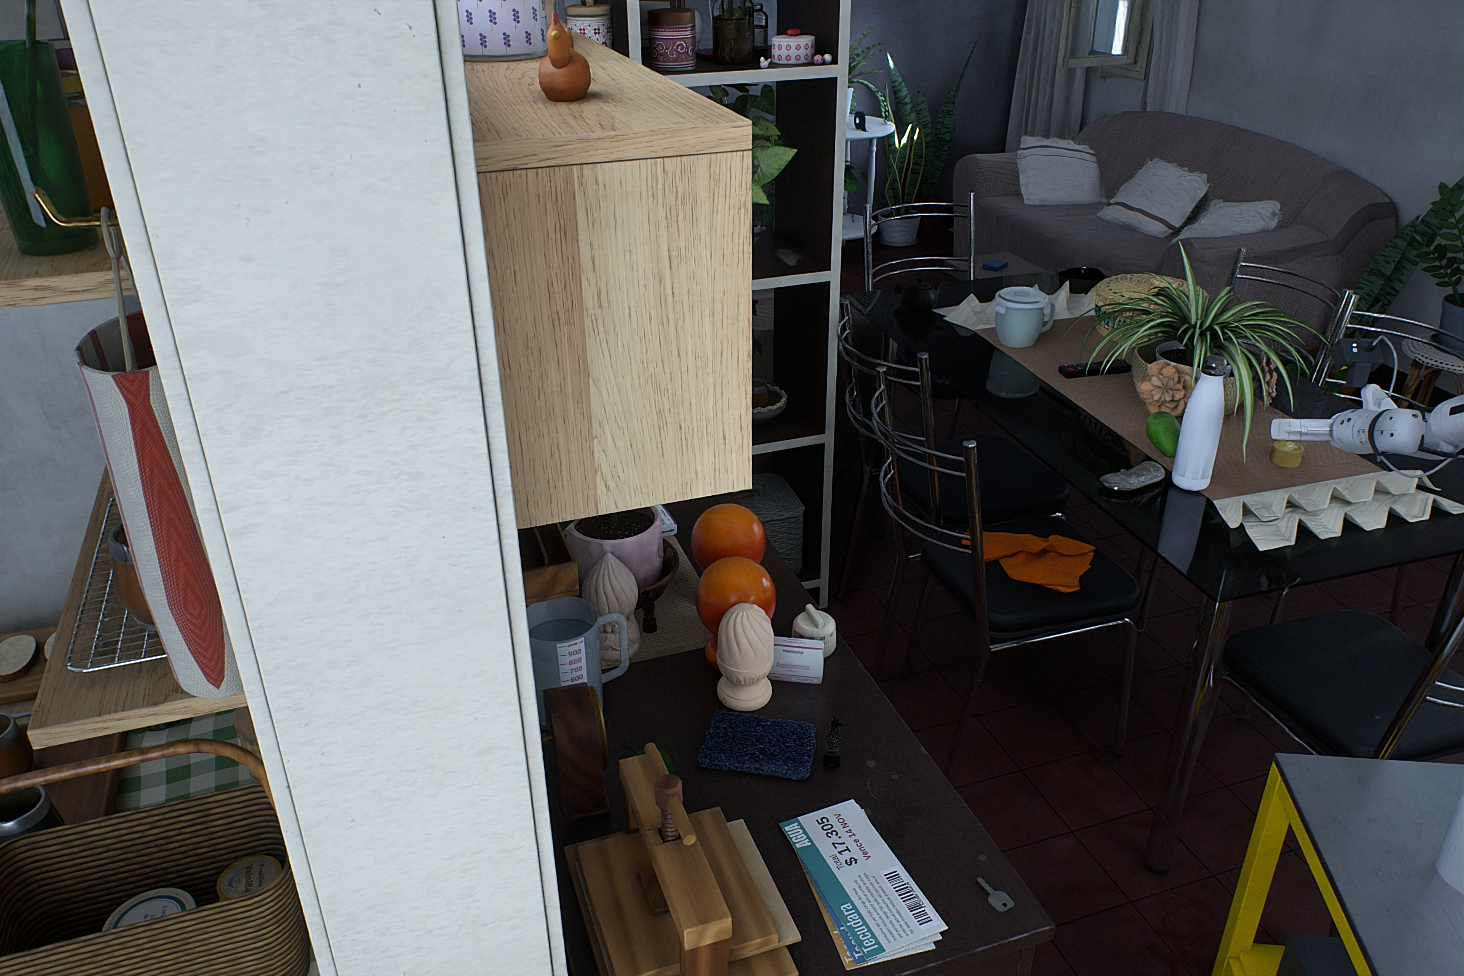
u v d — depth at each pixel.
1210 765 2.589
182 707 0.961
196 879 1.256
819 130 2.623
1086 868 2.325
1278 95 4.695
